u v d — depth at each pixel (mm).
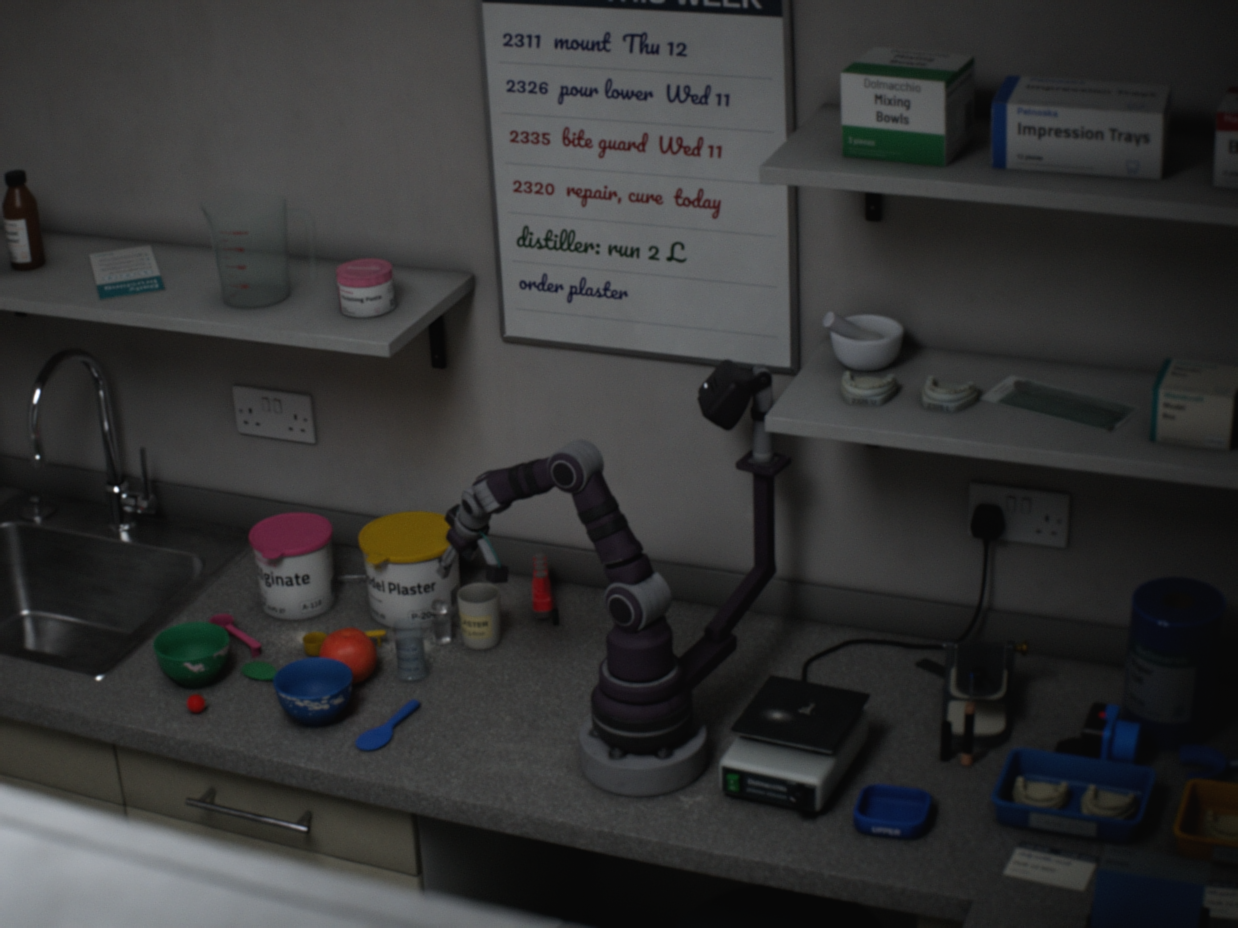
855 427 2712
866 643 3090
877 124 2608
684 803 2762
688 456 3168
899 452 3007
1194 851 2510
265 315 3126
